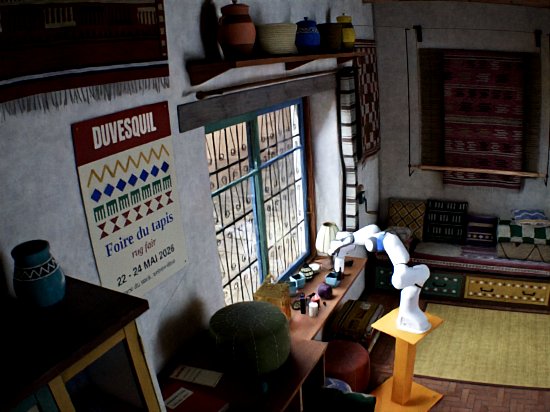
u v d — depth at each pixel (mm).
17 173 1189
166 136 1802
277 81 2456
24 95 1141
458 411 2851
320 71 2998
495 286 4051
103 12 1369
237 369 1773
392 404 3014
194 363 1900
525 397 2839
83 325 1071
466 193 4482
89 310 1143
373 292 4620
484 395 2961
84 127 1411
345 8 3602
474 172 4333
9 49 1062
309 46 2602
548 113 3876
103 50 1395
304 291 3421
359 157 4165
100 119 1473
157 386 1286
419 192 4696
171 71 1794
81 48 1295
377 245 2884
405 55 4326
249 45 1944
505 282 3996
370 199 4606
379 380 3308
